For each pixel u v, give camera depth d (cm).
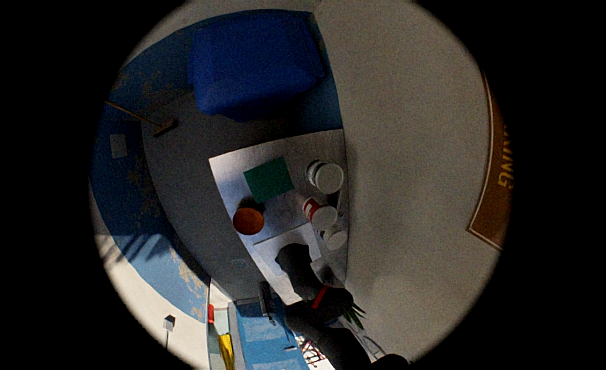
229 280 154.0
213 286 147.3
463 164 14.3
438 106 16.4
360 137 47.7
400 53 17.5
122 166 41.2
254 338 98.8
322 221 49.2
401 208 36.8
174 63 34.3
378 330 48.6
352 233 72.0
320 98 63.7
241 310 149.5
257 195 46.1
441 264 19.8
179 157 97.4
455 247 16.1
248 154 44.6
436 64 10.6
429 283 22.5
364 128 44.1
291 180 49.0
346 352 13.1
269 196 47.5
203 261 132.3
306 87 45.4
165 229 92.3
